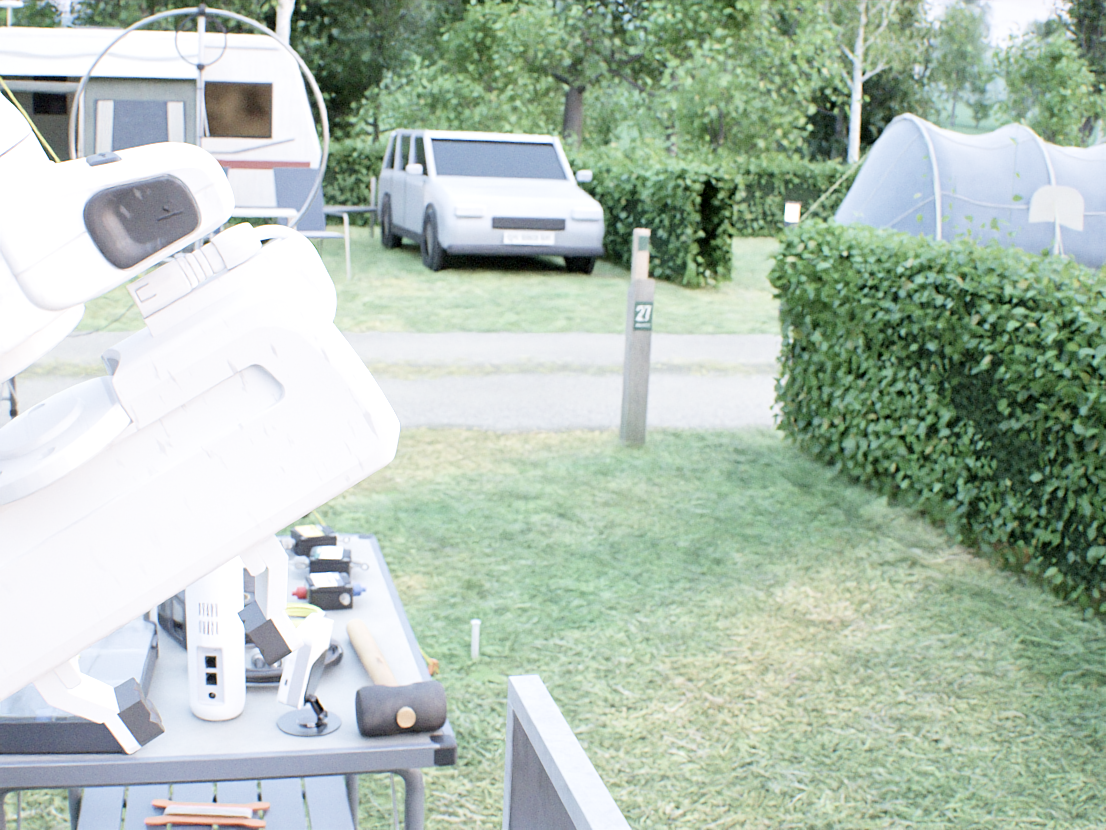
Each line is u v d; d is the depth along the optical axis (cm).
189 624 136.1
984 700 321.5
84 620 39.1
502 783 270.5
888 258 487.3
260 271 40.0
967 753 291.6
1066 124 2457.1
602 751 288.3
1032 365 383.6
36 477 36.1
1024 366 403.8
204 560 40.3
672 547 440.8
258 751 131.5
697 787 273.2
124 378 37.8
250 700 143.6
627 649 349.7
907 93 4386.6
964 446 435.0
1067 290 393.1
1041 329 395.1
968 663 345.6
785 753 289.2
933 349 436.2
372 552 198.3
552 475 533.9
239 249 39.4
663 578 411.0
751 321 1032.7
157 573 39.7
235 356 39.0
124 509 38.8
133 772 127.5
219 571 134.0
